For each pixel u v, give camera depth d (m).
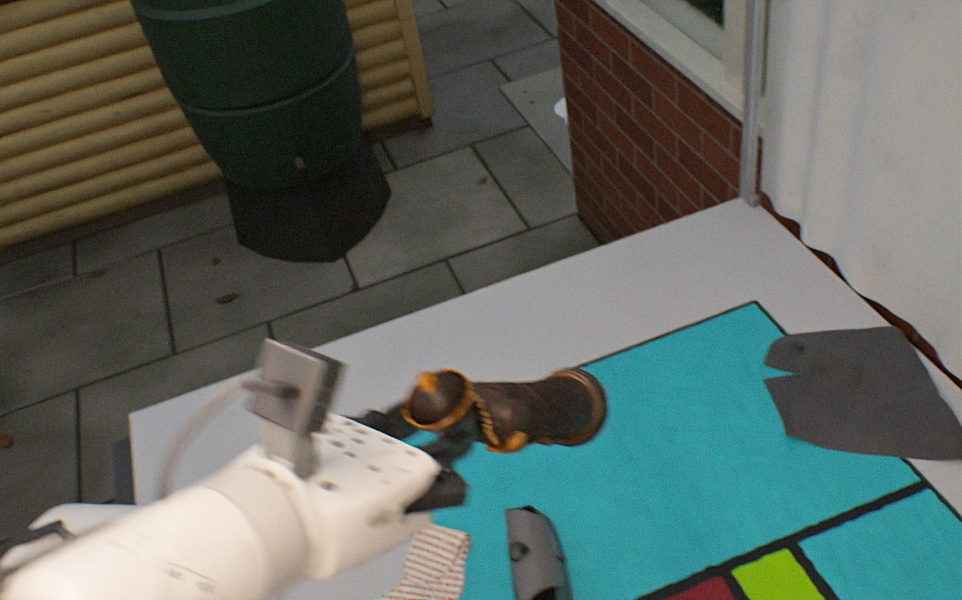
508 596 1.194
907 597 1.111
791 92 1.502
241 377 1.581
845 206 1.472
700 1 2.679
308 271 3.057
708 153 1.983
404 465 0.559
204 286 3.088
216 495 0.478
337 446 0.566
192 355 2.837
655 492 1.273
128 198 3.363
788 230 1.772
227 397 0.460
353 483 0.531
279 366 0.503
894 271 1.408
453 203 3.210
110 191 3.330
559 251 2.925
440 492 0.564
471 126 3.568
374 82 3.411
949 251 1.277
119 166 3.282
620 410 1.392
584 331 1.530
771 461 1.283
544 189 3.188
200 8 2.458
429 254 3.020
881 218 1.377
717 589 1.153
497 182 3.280
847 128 1.402
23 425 2.727
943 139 1.211
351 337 1.611
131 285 3.156
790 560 1.170
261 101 2.634
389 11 3.265
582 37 2.457
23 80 3.010
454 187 3.282
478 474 1.346
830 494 1.230
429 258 3.005
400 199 3.281
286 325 2.870
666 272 1.605
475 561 1.240
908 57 1.204
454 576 1.225
